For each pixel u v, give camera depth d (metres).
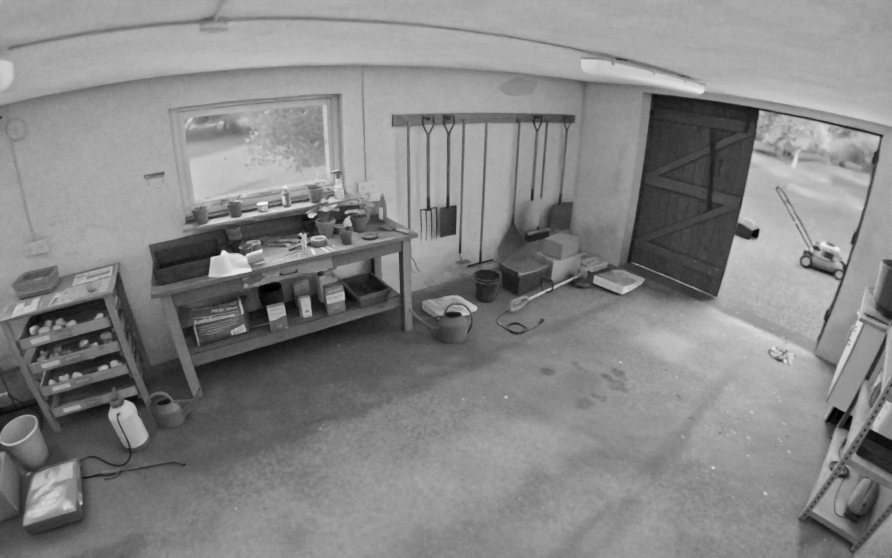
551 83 4.260
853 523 1.441
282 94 2.791
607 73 1.722
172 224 2.646
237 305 2.801
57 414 2.040
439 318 3.609
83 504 1.651
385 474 2.141
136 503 1.748
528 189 4.616
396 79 3.264
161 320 2.806
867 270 2.551
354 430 2.439
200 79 2.418
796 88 1.605
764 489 1.881
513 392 2.800
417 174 3.721
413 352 3.221
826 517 1.526
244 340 2.840
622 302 4.010
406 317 3.422
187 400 2.341
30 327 2.006
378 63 2.889
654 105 4.179
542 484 2.084
